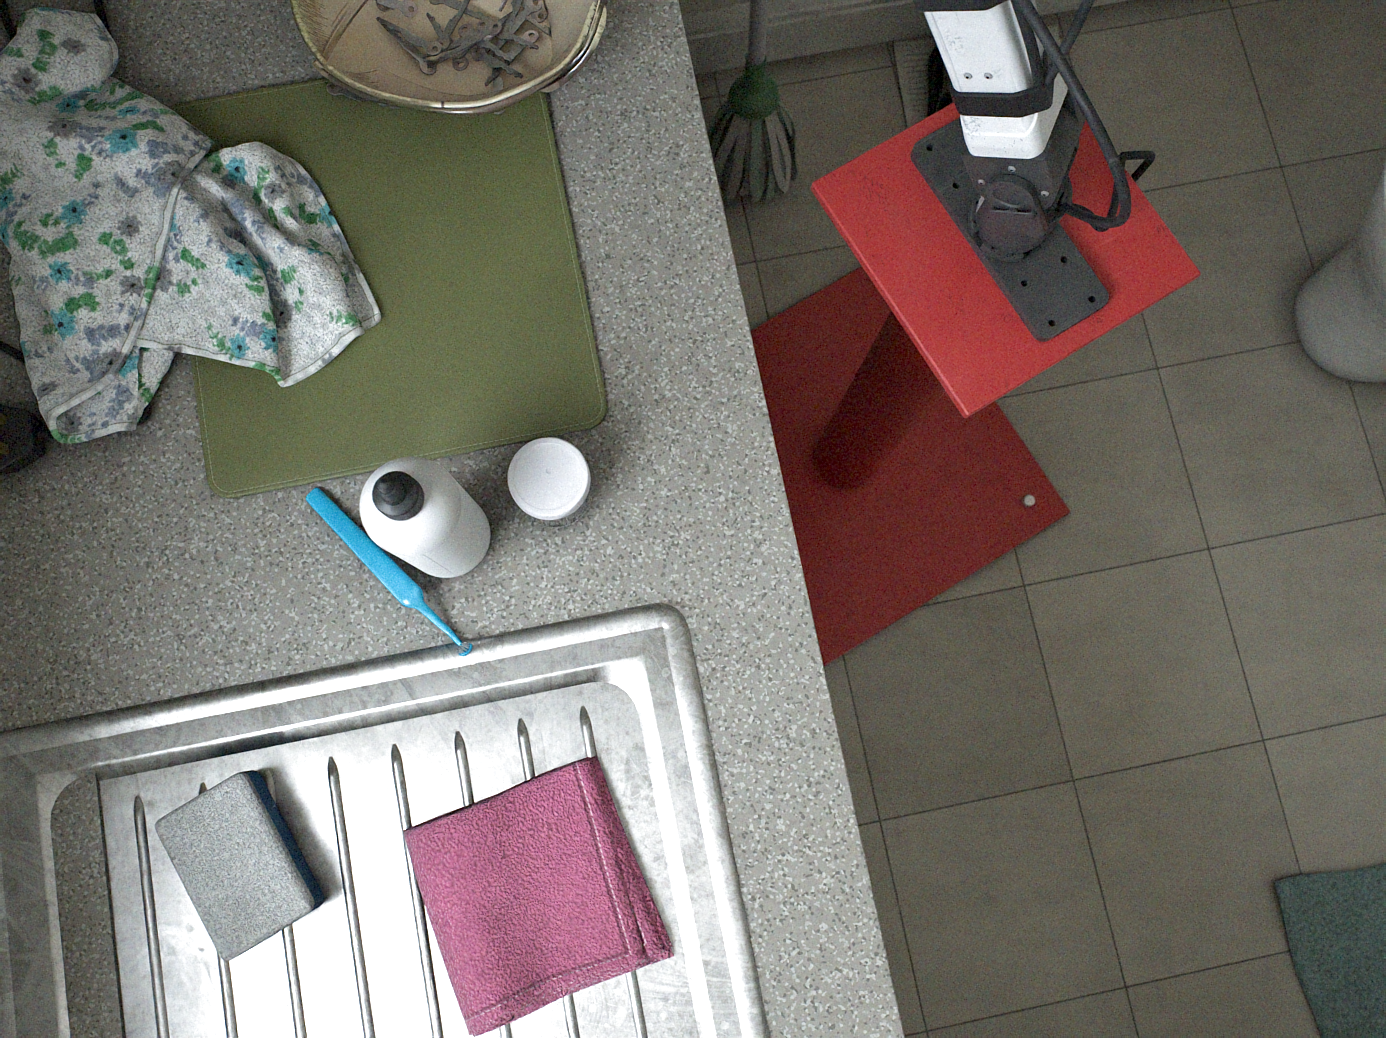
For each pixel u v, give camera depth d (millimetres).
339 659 772
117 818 754
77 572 779
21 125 773
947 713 1674
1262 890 1638
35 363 785
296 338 803
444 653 770
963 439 1738
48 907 737
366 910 747
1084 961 1615
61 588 777
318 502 785
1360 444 1763
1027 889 1631
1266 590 1718
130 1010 732
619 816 761
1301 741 1678
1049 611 1705
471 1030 715
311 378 804
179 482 792
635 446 804
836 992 740
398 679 768
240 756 763
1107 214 895
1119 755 1668
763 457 804
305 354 801
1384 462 1759
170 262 786
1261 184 1840
